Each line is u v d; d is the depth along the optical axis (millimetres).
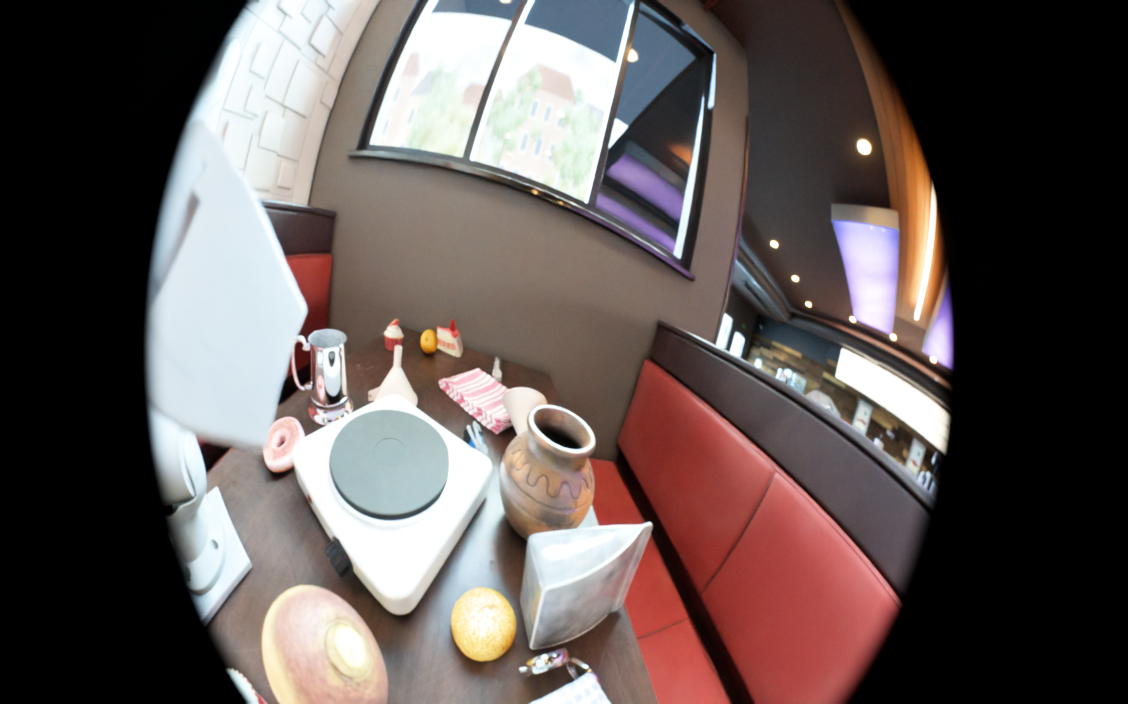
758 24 413
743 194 925
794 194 1445
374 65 530
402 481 237
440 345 798
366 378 475
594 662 173
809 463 271
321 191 632
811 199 1252
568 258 901
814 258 1923
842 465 183
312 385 279
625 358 1038
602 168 873
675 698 235
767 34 420
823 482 222
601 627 215
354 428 259
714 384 636
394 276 806
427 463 281
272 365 51
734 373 562
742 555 355
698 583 452
